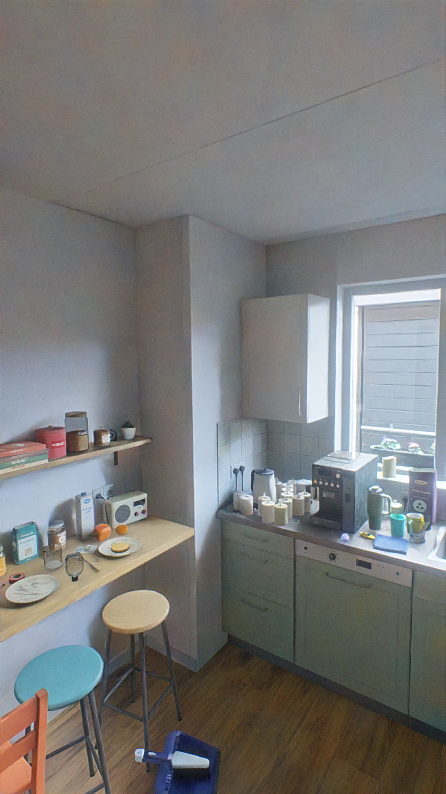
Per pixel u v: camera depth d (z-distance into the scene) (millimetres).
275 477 2992
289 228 2497
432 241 2304
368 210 2196
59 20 930
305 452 2841
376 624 2069
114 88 1169
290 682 2381
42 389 2037
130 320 2472
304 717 2151
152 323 2443
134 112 1286
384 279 2464
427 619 1929
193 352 2304
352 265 2564
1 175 1723
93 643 2357
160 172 1711
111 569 1848
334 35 983
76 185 1833
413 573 1989
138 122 1342
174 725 2113
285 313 2487
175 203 2064
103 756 1608
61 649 1737
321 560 2211
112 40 991
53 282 2059
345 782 1823
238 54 1042
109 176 1744
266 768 1889
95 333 2274
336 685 2291
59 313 2093
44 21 933
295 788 1801
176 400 2385
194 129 1387
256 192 1934
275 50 1029
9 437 1915
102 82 1143
